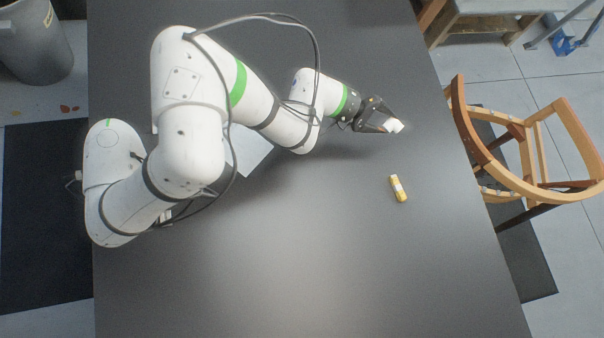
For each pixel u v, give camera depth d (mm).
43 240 1722
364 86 1477
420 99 1508
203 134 604
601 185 1531
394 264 1244
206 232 1163
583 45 2940
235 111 770
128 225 782
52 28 1756
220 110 648
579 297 2163
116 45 1330
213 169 599
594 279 2226
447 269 1274
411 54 1584
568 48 2765
